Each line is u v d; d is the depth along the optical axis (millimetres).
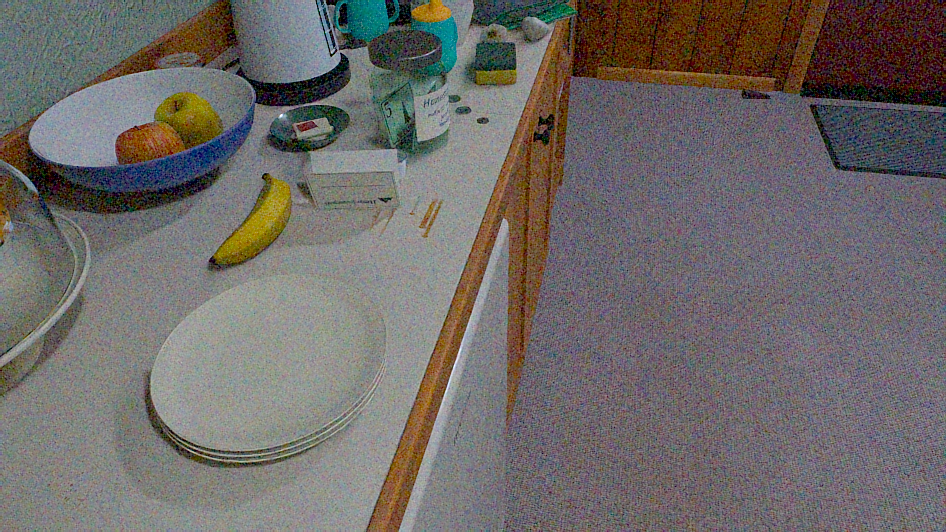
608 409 1606
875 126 2624
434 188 783
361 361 543
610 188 2355
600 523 1380
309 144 841
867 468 1459
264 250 700
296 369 545
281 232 724
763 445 1513
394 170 735
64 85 843
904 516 1371
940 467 1456
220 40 1120
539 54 1085
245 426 498
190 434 483
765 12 2711
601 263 2034
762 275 1967
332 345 565
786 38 2758
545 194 1658
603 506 1409
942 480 1431
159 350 547
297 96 957
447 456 629
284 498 474
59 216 614
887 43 2673
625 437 1542
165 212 762
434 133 820
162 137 732
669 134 2643
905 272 1958
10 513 472
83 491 484
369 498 472
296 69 944
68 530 460
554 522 1385
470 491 811
